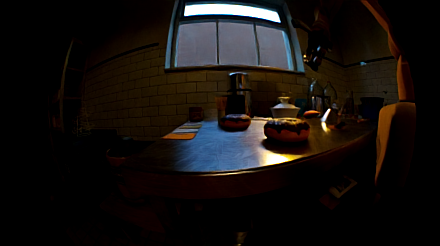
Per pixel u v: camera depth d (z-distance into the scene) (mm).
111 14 627
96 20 581
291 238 394
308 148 167
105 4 548
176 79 816
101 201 365
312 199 677
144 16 714
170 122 841
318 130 279
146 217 380
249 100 604
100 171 458
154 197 159
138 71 777
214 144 229
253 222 548
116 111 787
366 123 271
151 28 744
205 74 831
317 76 909
